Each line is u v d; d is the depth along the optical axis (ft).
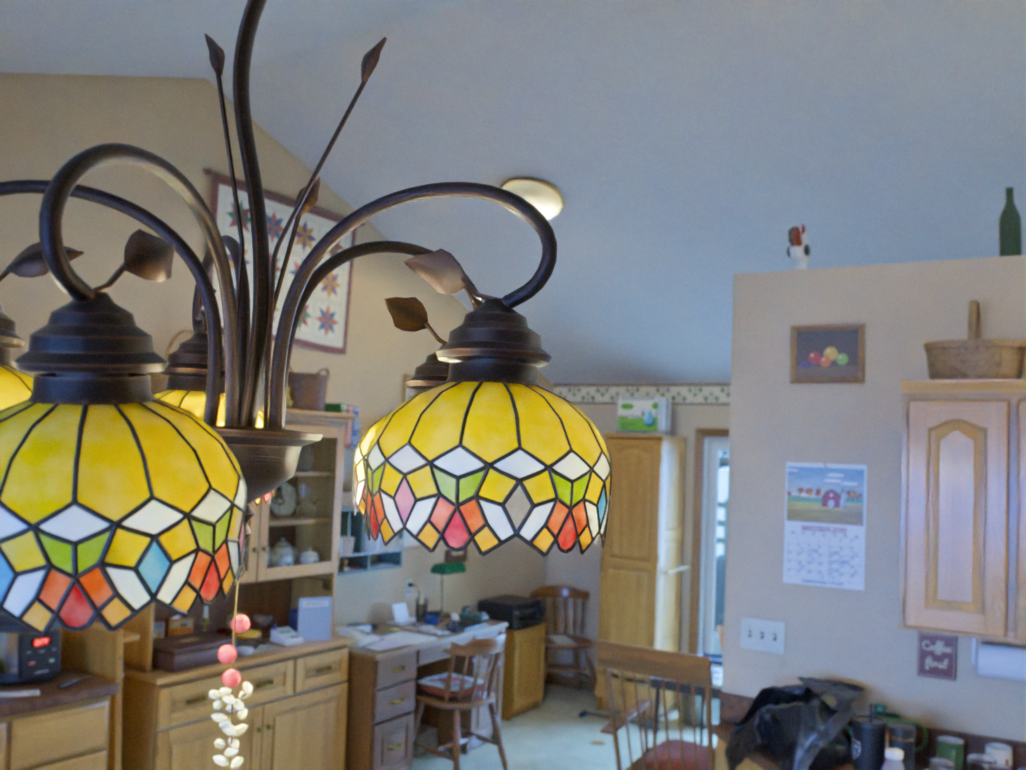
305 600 15.222
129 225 13.584
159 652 12.812
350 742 15.671
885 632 9.857
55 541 1.421
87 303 1.628
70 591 1.435
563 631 23.094
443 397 1.951
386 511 1.919
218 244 2.171
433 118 14.522
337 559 15.773
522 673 20.661
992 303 9.562
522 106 13.751
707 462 22.182
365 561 17.228
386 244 2.764
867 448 10.137
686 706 20.491
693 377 22.094
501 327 2.030
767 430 10.772
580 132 14.045
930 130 12.240
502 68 13.028
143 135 13.782
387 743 15.742
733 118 12.949
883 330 10.152
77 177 1.574
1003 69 10.919
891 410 10.033
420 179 16.334
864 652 9.955
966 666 9.386
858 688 9.442
